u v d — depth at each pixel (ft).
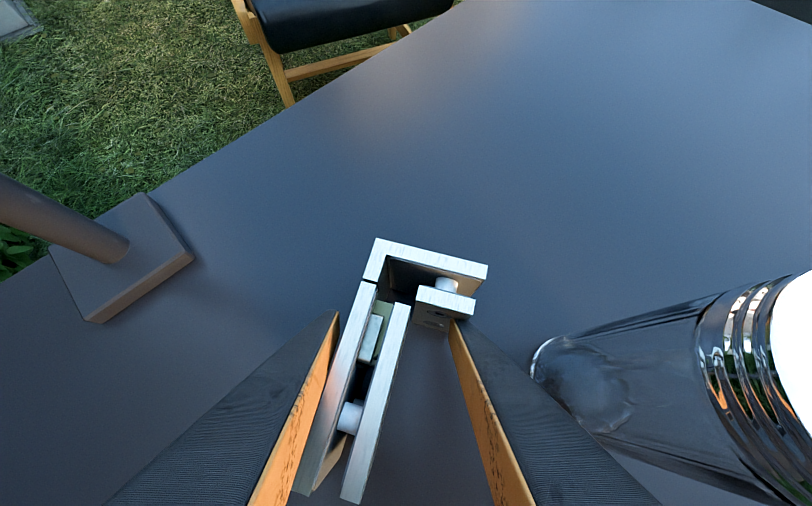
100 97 4.120
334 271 0.581
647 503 0.177
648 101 0.749
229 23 4.778
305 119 0.740
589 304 0.549
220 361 0.518
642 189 0.646
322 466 0.327
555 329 0.532
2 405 0.495
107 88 4.216
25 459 0.464
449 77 0.793
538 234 0.607
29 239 3.193
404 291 0.552
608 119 0.727
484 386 0.283
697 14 0.887
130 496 0.168
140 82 4.257
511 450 0.213
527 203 0.636
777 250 0.586
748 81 0.773
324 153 0.697
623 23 0.875
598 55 0.820
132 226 0.581
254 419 0.227
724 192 0.641
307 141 0.712
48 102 4.111
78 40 4.654
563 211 0.627
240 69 4.340
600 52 0.825
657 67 0.798
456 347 0.385
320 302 0.557
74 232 0.470
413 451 0.462
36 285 0.577
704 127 0.713
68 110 4.055
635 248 0.592
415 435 0.470
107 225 0.582
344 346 0.366
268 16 2.342
